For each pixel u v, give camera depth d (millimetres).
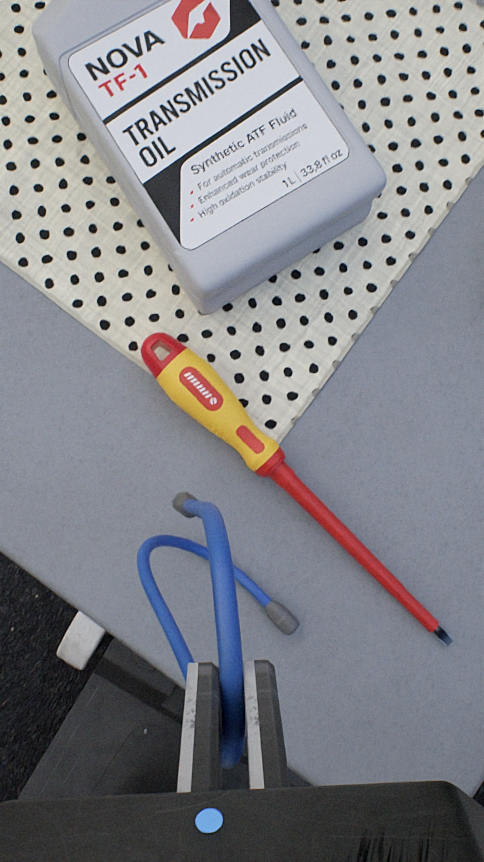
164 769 973
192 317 456
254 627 440
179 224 401
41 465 443
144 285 457
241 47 414
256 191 405
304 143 410
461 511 455
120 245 458
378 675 441
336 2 484
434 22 487
